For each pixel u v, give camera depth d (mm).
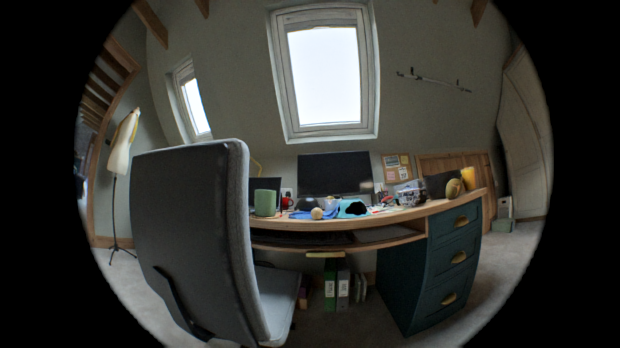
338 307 525
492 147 923
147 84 710
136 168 149
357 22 690
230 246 144
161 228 123
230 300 101
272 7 585
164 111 974
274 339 114
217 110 1007
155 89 804
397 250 553
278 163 1228
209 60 756
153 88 791
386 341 183
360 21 681
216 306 95
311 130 1225
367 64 890
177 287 94
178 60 692
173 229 124
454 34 439
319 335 314
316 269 907
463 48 480
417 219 411
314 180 944
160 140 1083
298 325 396
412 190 429
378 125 1027
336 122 1200
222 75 842
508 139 534
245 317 99
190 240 122
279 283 375
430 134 1014
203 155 149
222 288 106
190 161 148
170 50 603
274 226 389
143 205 130
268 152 1220
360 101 1063
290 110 1133
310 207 571
